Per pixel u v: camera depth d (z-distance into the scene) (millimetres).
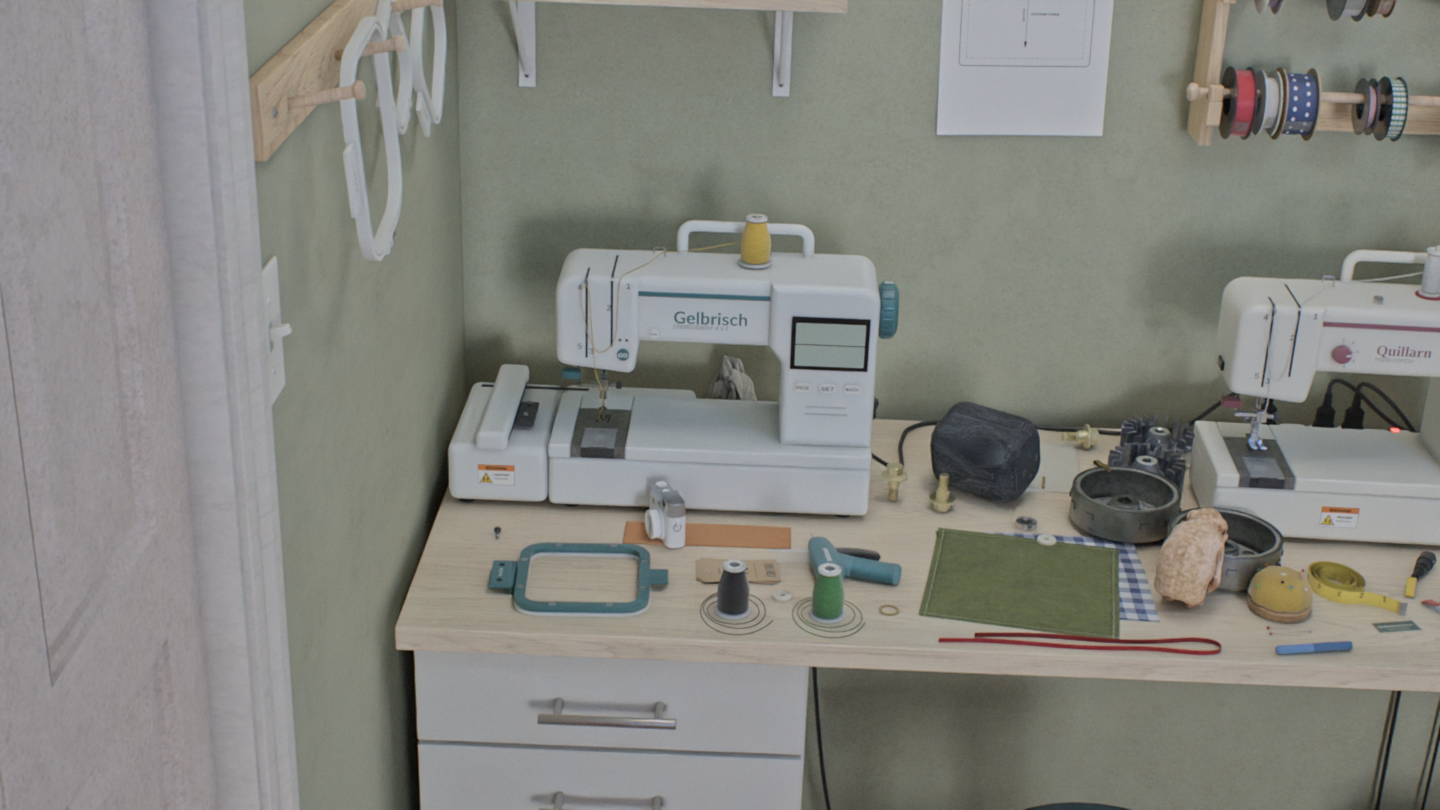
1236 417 2569
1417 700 2739
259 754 1528
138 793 1326
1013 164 2436
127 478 1276
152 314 1308
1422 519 2231
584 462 2246
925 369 2551
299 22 1569
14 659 1082
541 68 2400
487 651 2012
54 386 1135
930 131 2421
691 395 2408
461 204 2474
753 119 2420
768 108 2414
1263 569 2102
